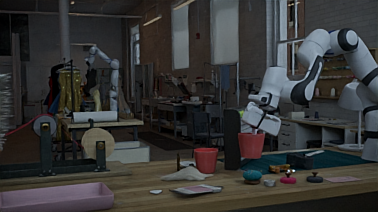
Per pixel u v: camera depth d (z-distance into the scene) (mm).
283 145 6057
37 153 8424
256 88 7870
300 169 1903
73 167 1814
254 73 7920
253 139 1695
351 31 1944
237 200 1450
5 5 15474
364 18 5308
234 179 1731
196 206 1399
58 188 1464
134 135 4803
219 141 8460
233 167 1906
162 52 13218
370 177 1728
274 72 1782
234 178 1749
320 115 6172
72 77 7467
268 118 1794
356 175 1768
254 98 1744
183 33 11544
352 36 1934
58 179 1747
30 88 16987
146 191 1560
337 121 5454
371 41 5213
